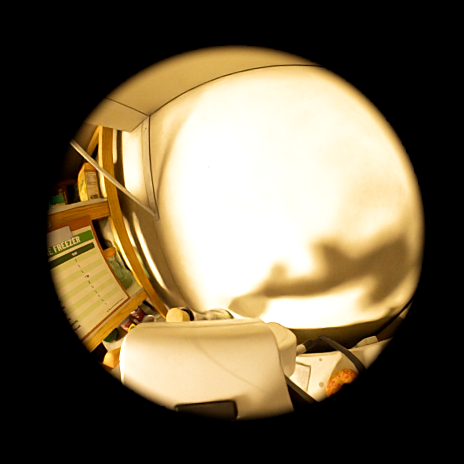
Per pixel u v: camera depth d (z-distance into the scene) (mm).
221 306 312
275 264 206
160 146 177
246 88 101
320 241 166
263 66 71
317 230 161
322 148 114
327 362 127
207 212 204
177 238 252
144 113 135
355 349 122
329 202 140
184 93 119
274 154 139
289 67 64
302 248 180
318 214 152
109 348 233
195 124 146
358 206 124
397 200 87
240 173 164
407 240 93
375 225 120
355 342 248
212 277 267
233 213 192
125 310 243
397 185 79
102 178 191
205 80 98
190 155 171
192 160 174
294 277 205
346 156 105
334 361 122
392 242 112
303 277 199
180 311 83
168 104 134
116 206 244
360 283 163
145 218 265
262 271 220
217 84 104
